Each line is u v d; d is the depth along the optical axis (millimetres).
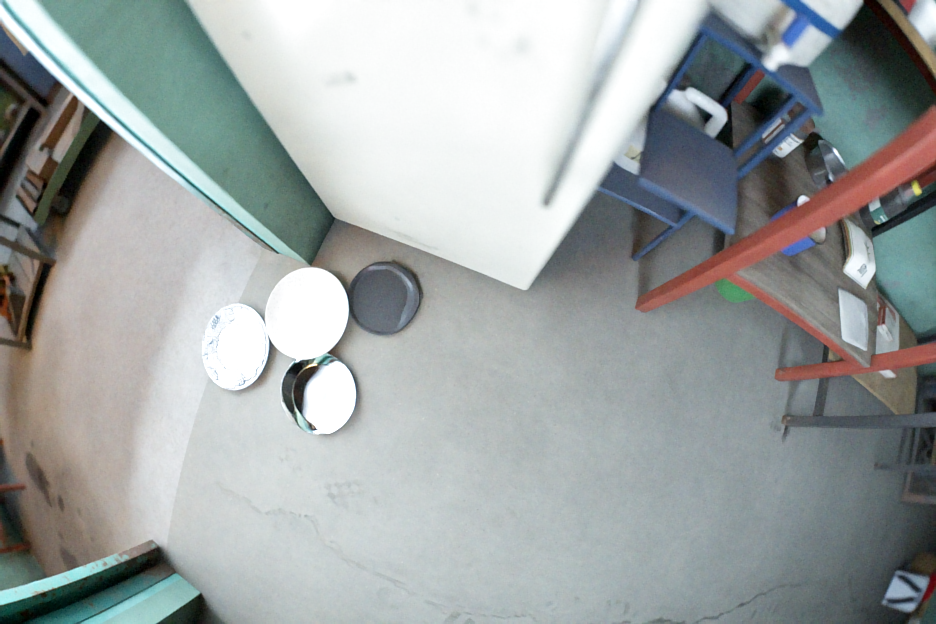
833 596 553
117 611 371
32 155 682
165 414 749
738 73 484
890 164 138
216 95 351
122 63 195
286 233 668
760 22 199
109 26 151
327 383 765
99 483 698
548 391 759
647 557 675
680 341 775
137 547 586
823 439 704
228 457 732
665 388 755
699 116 462
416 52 250
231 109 390
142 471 715
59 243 868
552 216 427
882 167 151
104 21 141
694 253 817
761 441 718
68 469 699
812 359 755
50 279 838
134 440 732
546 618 652
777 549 645
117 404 751
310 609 656
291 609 654
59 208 827
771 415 730
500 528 703
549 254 539
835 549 610
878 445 674
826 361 616
